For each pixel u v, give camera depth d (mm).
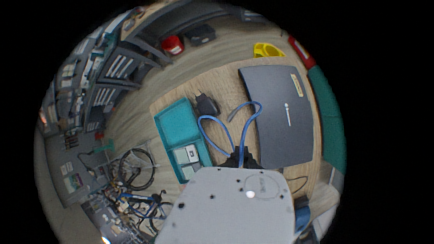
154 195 1612
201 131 318
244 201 54
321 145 473
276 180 61
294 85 120
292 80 116
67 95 597
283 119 180
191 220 52
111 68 619
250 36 438
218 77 240
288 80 125
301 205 178
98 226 3547
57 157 1046
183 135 353
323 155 442
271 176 67
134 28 228
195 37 736
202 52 835
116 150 2417
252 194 56
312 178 167
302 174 195
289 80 123
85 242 859
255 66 160
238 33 484
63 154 1289
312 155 146
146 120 1564
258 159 270
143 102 1477
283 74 126
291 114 161
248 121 143
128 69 831
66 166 1362
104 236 3533
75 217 1362
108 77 744
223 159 322
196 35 704
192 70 996
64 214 713
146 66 1054
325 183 444
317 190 571
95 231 2627
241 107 247
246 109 242
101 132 2553
